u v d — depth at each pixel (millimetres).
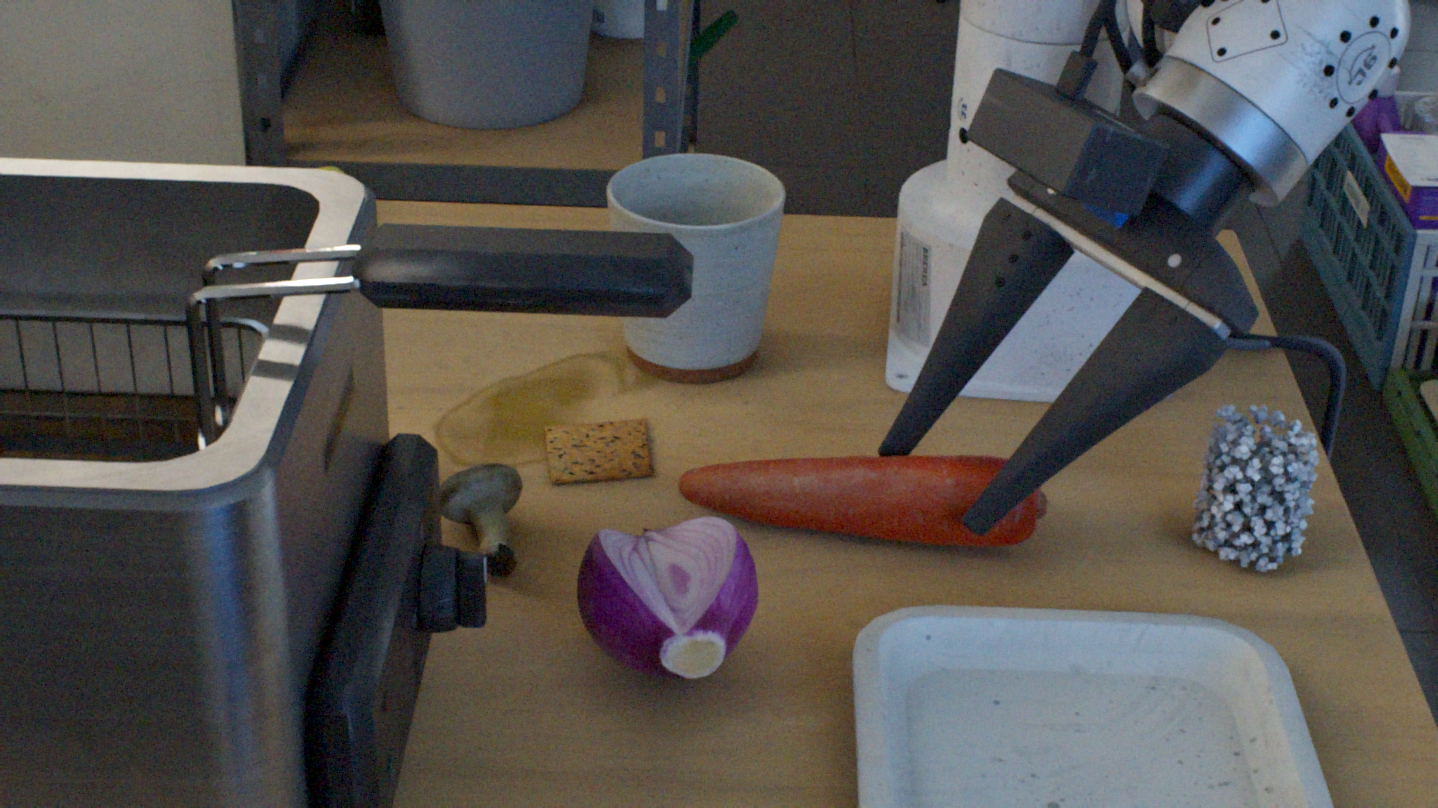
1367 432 2829
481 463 1011
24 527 636
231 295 711
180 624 651
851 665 886
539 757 831
